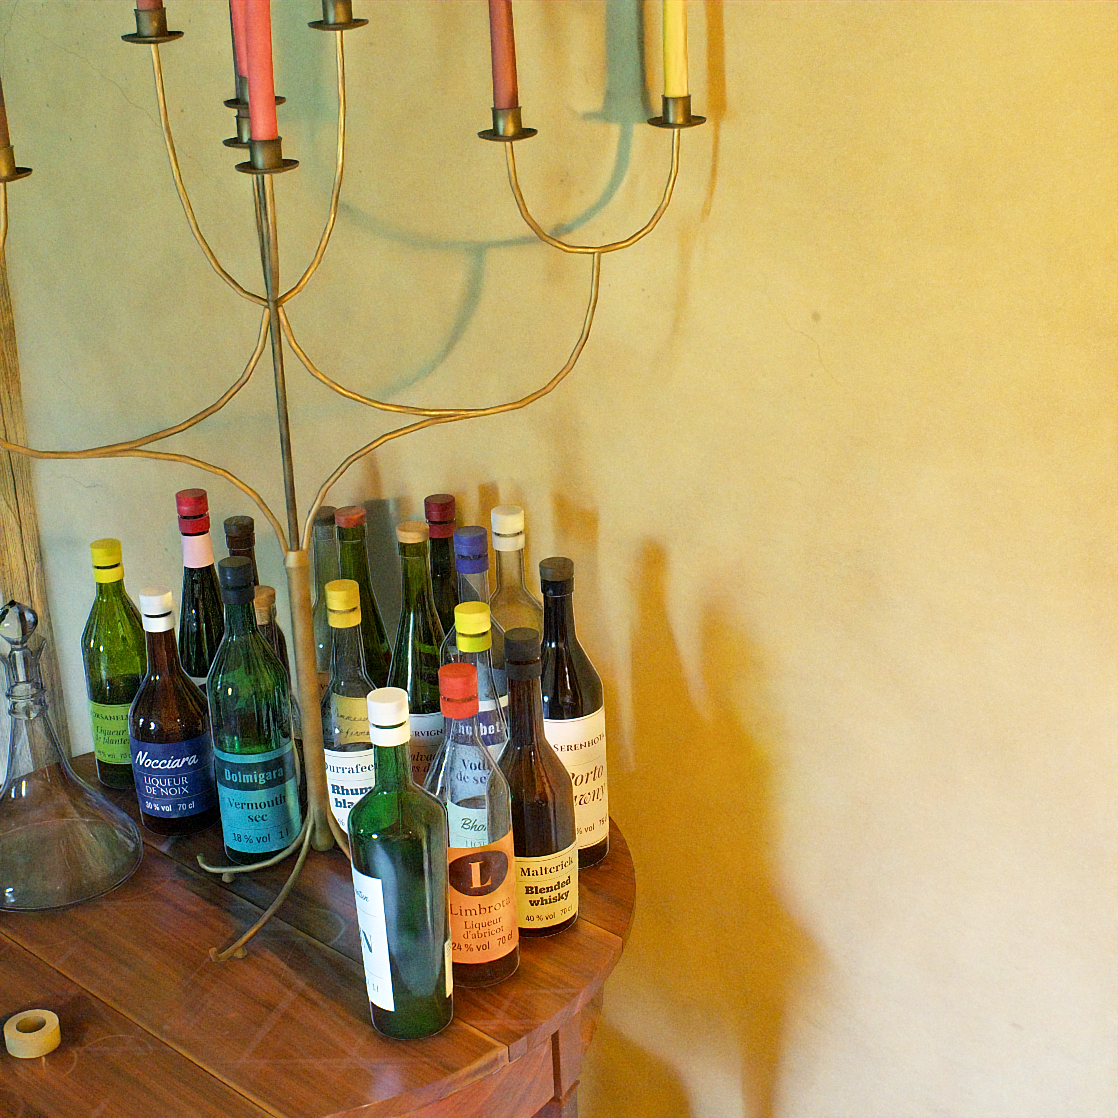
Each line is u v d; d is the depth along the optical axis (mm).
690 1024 2207
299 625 1856
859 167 1727
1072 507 1667
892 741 1882
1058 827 1769
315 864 2045
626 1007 2280
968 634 1783
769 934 2076
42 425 2875
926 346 1729
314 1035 1755
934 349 1724
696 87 1832
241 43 1673
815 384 1829
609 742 2174
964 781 1832
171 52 2400
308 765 1908
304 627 1858
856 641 1880
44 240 2731
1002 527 1724
